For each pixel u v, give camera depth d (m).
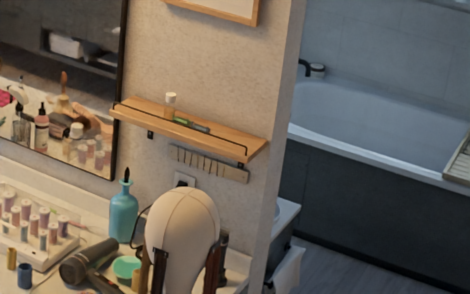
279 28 2.386
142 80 2.676
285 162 4.261
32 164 3.015
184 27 2.549
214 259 2.162
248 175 2.547
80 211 2.905
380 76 4.692
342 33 4.753
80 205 2.921
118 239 2.741
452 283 3.927
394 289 4.002
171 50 2.593
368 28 4.664
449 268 3.918
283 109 2.506
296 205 3.016
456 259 3.889
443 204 3.863
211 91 2.553
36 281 2.542
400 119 4.567
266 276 2.925
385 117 4.610
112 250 2.647
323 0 4.766
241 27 2.448
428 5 4.451
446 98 4.517
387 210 4.024
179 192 2.172
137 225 2.810
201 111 2.589
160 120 2.562
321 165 4.157
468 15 4.347
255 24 2.400
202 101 2.579
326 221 4.216
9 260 2.569
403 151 4.589
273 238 2.843
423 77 4.560
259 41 2.429
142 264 2.277
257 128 2.501
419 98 4.600
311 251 4.270
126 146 2.773
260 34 2.422
